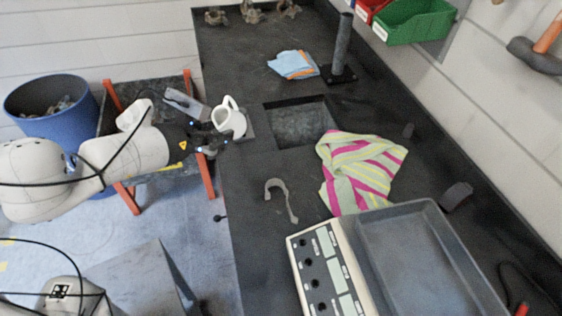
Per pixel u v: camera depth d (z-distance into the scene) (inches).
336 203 32.96
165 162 19.41
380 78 47.26
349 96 46.11
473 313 22.02
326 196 33.58
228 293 60.25
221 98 44.81
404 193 34.48
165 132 19.37
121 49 65.76
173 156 19.71
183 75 71.52
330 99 45.47
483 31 29.26
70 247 65.47
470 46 30.99
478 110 31.50
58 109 63.97
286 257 29.07
